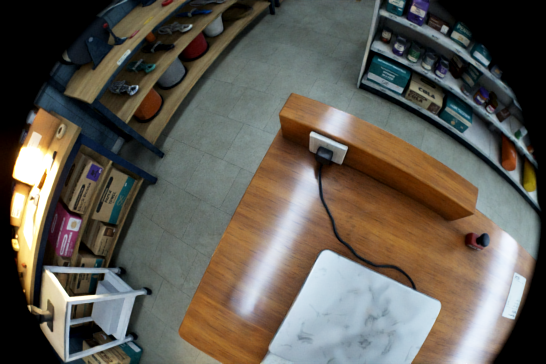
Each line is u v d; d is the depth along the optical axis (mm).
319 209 559
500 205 1310
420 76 1300
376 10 838
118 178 1292
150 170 1675
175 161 1659
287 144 597
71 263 1060
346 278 432
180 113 1741
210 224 1541
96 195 1128
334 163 575
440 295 482
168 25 1306
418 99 1336
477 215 503
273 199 575
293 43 1768
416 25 815
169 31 1270
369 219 542
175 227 1565
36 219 740
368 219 542
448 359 437
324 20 1810
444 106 1259
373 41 1173
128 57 1316
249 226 570
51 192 766
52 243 964
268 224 566
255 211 575
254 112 1659
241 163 1594
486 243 422
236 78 1744
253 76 1729
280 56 1747
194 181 1610
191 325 539
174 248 1539
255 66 1750
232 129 1651
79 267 1083
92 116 1311
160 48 1262
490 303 446
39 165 788
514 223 1257
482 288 462
